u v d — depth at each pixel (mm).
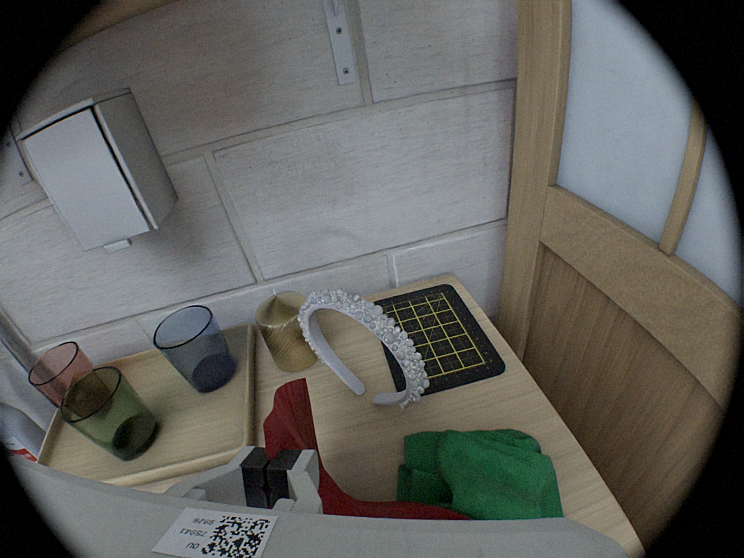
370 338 462
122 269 443
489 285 594
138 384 459
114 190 300
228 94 353
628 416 322
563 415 451
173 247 441
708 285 204
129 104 318
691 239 218
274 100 366
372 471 322
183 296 487
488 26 357
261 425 383
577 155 316
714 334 201
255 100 362
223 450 359
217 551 68
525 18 303
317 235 473
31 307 443
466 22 352
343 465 331
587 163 306
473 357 404
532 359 507
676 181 218
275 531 75
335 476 324
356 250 500
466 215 501
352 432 358
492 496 238
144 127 345
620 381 327
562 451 301
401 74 375
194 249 449
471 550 67
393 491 304
